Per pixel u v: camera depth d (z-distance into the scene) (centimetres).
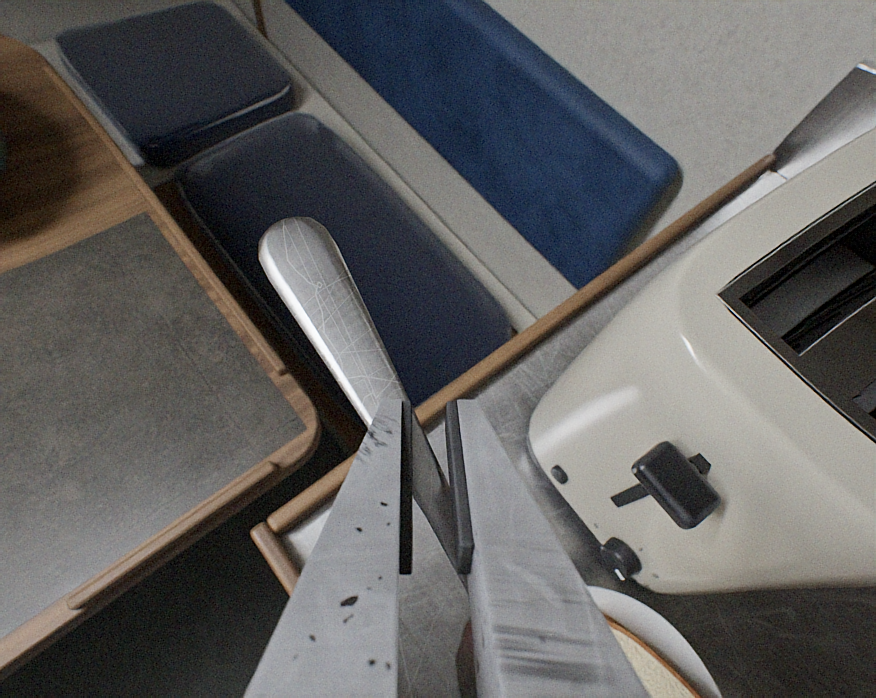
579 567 35.9
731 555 24.8
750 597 36.1
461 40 72.2
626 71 61.8
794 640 35.3
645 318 23.6
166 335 58.5
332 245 11.1
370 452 8.5
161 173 110.6
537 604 6.2
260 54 118.8
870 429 20.6
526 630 5.9
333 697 5.2
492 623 6.0
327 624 5.9
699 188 62.6
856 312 23.0
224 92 112.6
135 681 106.8
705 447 22.6
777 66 50.6
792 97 50.9
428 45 78.1
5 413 53.4
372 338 10.6
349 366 10.4
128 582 48.7
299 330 90.6
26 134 68.3
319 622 5.9
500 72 69.8
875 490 19.7
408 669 32.4
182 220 106.2
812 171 26.5
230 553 117.9
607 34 61.2
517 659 5.6
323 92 124.9
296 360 95.6
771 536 22.1
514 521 7.3
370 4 83.6
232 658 109.5
